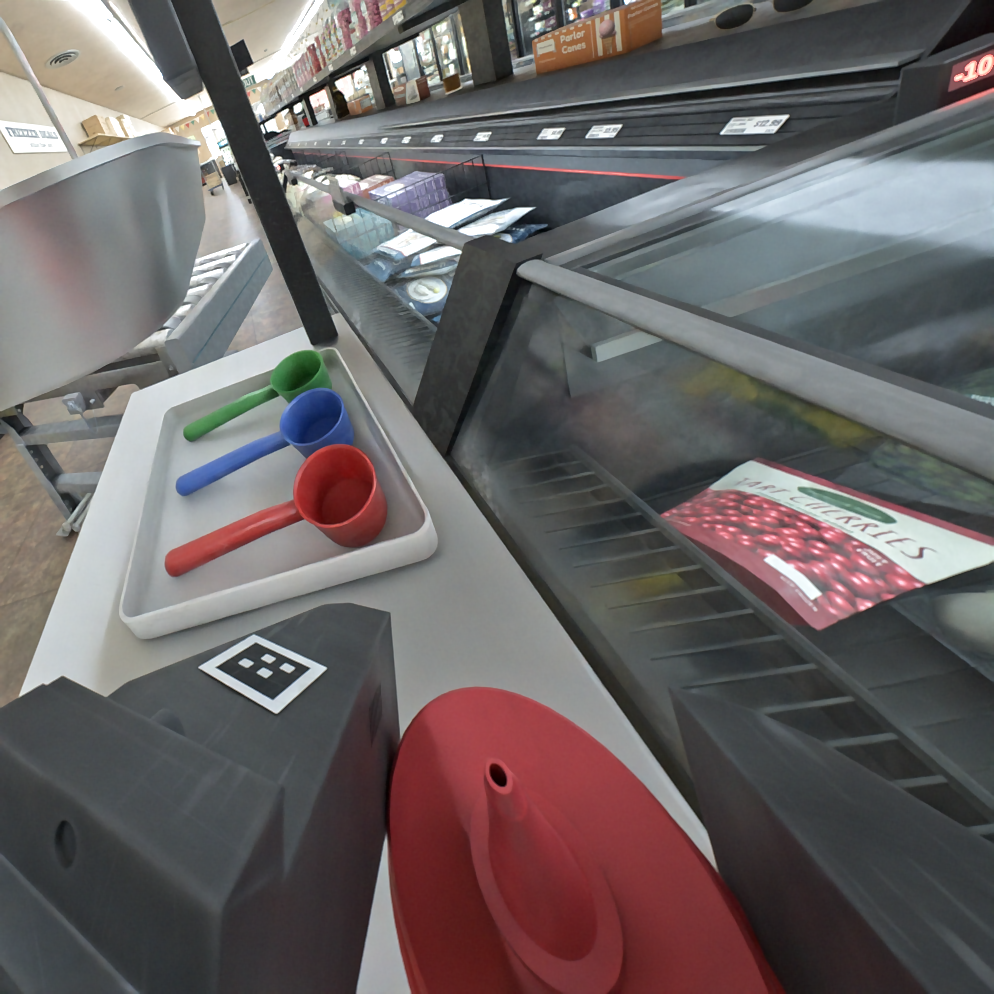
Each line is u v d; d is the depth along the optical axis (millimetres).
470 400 553
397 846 64
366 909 54
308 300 498
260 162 439
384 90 2535
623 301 362
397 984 137
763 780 51
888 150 414
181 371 1011
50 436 1457
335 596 250
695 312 337
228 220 6823
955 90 449
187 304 1265
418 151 1819
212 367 585
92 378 1148
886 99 547
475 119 1480
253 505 334
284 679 66
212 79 409
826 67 608
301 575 248
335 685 66
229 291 1308
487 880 57
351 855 52
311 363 438
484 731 71
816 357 267
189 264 205
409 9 1317
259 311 2839
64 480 1592
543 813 59
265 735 54
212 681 65
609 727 165
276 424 412
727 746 57
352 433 340
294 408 373
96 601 319
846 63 592
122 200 130
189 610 260
